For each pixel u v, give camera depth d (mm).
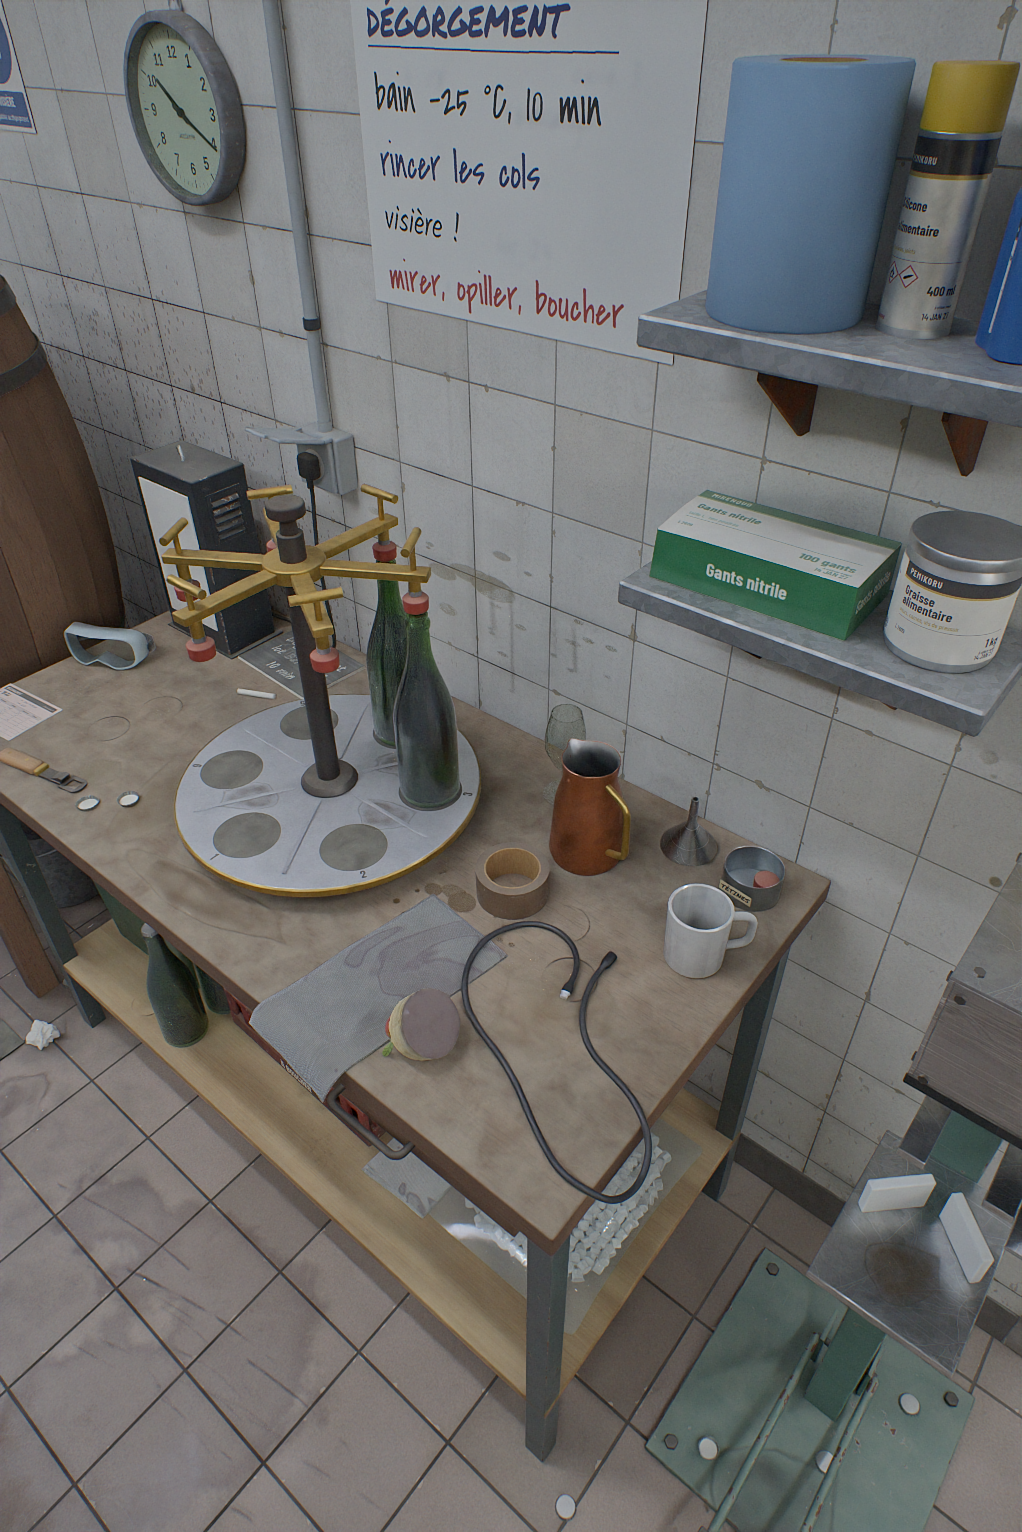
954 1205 992
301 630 1255
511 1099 1074
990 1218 1025
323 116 1288
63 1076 2059
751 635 1035
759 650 1037
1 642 1779
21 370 1681
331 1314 1684
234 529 1682
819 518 1114
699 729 1396
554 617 1474
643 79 997
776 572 1018
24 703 1681
